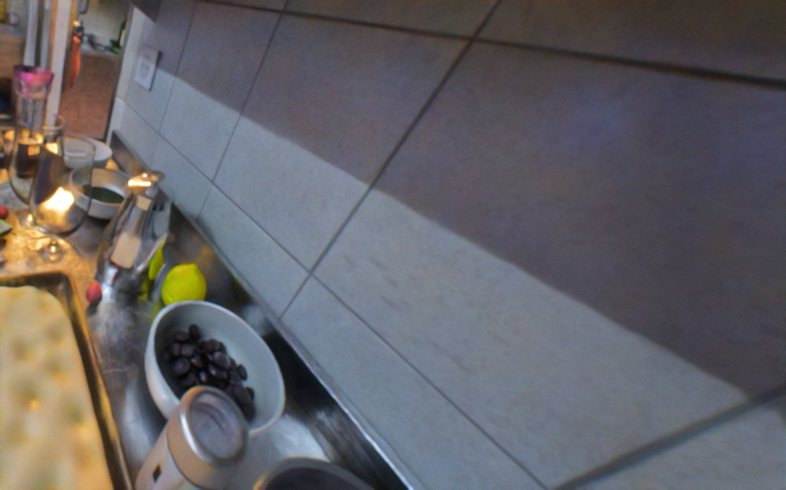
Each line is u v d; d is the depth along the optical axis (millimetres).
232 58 480
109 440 284
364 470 296
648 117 182
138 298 449
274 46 412
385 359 300
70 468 253
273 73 414
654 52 181
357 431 302
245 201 457
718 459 165
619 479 191
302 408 353
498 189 235
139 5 643
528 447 222
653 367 181
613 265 192
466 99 250
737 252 161
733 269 162
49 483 246
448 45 260
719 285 165
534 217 220
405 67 286
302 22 377
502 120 233
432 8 269
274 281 412
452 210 258
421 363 276
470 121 248
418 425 278
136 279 439
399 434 290
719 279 165
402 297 288
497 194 235
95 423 289
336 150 341
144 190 414
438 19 265
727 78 164
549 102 214
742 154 160
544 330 216
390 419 296
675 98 175
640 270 184
